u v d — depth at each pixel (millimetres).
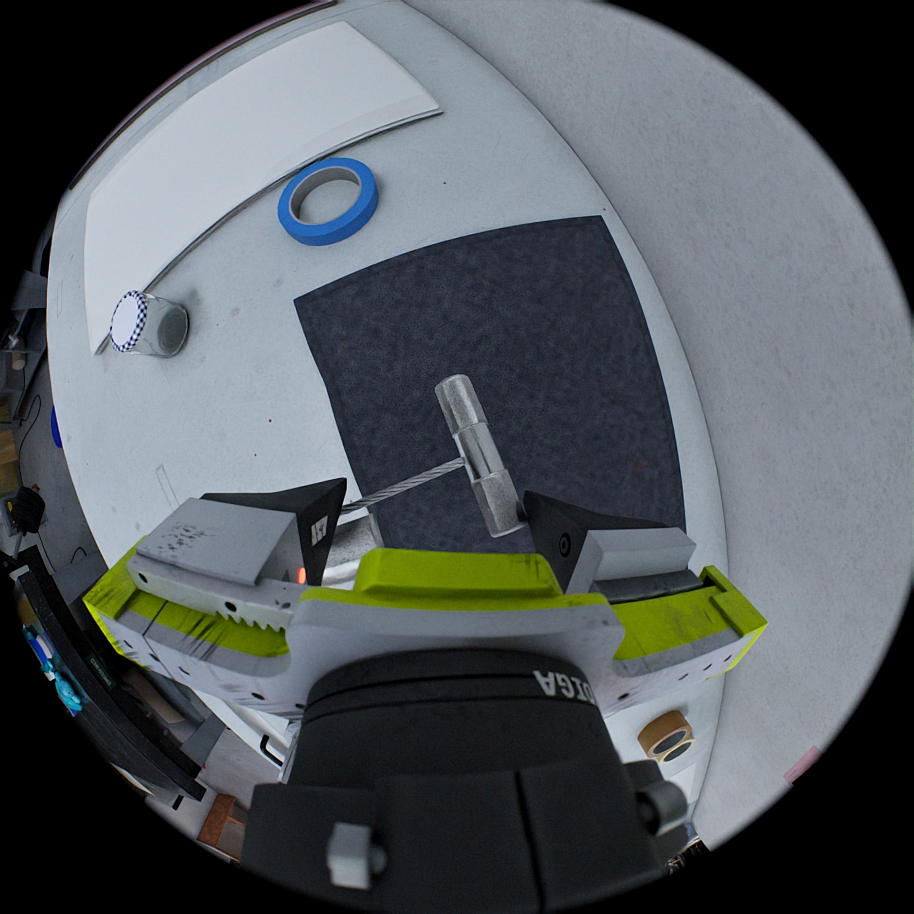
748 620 61
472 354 302
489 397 309
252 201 262
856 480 130
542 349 305
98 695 445
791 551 229
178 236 246
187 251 260
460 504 322
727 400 280
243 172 241
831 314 115
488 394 308
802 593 212
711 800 472
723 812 366
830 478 161
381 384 302
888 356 75
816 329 135
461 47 231
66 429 277
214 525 67
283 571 70
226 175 239
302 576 84
